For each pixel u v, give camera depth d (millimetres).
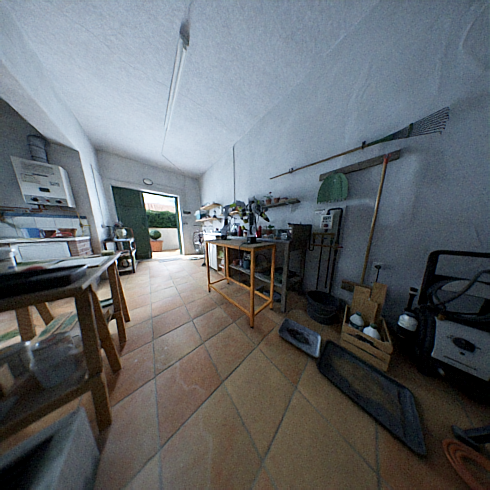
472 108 696
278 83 1391
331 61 1134
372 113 983
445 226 800
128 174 2891
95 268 618
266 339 959
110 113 1749
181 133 2116
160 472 434
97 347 519
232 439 502
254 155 2010
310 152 1362
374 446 486
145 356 830
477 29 658
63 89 1452
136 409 585
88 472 391
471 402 610
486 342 584
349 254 1203
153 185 3246
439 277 749
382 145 962
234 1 890
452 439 496
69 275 423
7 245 1240
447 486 410
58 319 794
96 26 1002
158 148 2504
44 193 1515
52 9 923
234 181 2520
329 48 1122
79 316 491
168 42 1086
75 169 1762
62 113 1465
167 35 1047
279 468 441
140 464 448
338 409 586
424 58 784
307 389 659
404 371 743
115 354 703
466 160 725
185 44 1071
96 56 1175
